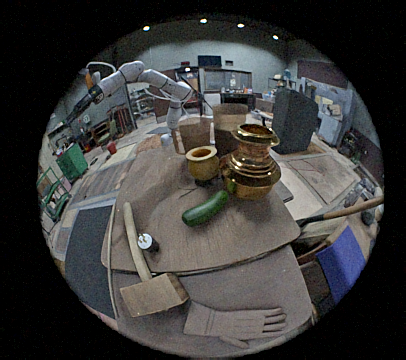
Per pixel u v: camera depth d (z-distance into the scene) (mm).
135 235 255
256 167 255
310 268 294
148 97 4998
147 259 232
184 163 519
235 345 75
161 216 327
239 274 226
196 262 234
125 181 459
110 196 1255
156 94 3046
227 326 121
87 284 395
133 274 215
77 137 2613
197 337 103
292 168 1461
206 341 94
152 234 285
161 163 536
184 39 1790
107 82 175
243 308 160
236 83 4669
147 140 2563
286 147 1731
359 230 199
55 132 1325
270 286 189
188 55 2367
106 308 305
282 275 203
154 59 2146
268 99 2996
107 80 172
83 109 157
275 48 2134
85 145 3139
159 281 163
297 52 1737
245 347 65
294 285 173
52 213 664
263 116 2179
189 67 2789
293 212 968
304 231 629
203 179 368
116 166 1824
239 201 354
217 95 3388
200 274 232
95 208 1093
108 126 3114
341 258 167
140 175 481
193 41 1928
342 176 1254
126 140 2954
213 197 318
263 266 231
